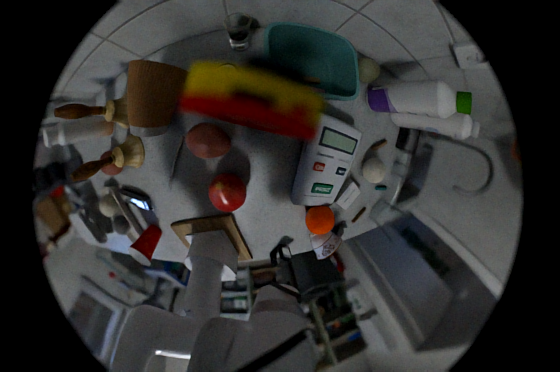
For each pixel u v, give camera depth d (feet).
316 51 0.434
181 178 0.706
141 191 0.651
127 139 0.412
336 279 3.035
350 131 0.603
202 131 0.467
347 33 0.299
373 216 1.378
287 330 0.237
